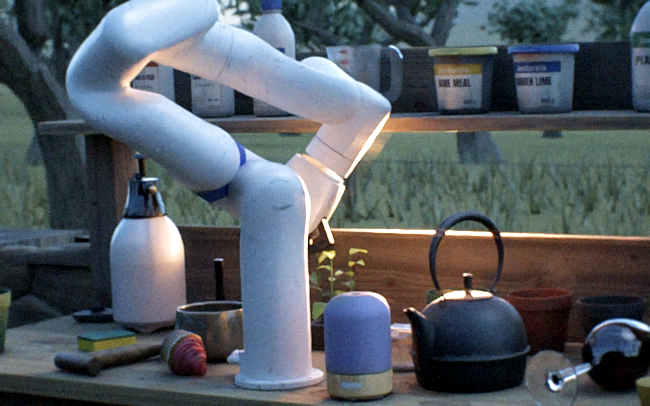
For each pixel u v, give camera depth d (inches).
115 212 122.32
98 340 106.21
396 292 112.21
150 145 90.70
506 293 107.69
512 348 89.65
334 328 88.50
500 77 106.41
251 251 92.70
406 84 110.21
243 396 91.25
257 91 95.63
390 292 112.46
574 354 99.22
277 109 111.04
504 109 106.48
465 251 109.03
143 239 112.10
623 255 102.97
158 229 112.61
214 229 119.99
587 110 102.91
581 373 93.47
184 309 103.91
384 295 112.74
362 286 113.63
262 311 92.79
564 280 105.35
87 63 90.53
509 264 107.37
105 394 96.39
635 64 96.91
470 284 91.57
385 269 112.50
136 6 89.58
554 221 447.27
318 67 98.12
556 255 105.48
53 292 136.15
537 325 98.81
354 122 99.17
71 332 114.75
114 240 113.26
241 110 117.67
